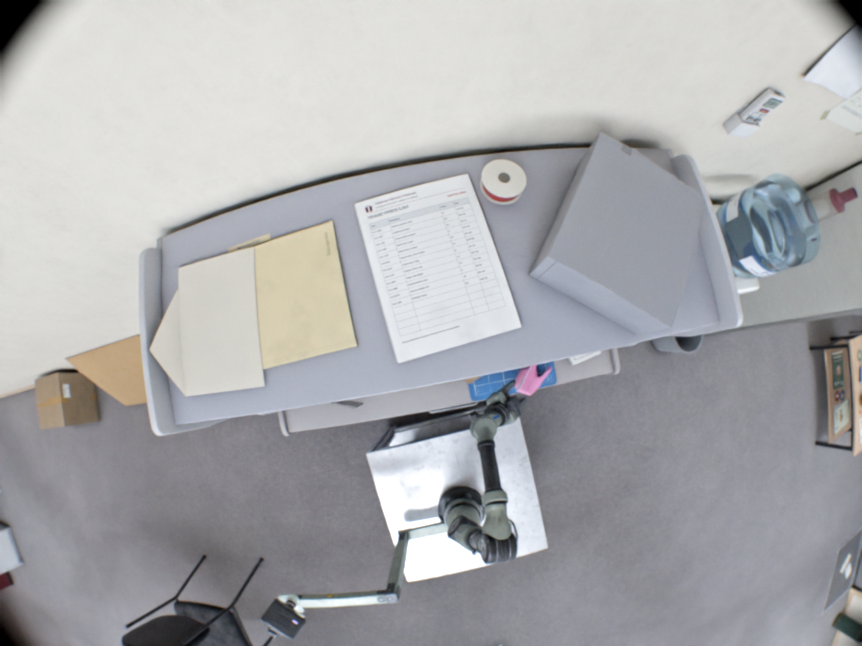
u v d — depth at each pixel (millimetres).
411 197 604
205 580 1750
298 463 1821
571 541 1790
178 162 440
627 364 1864
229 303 587
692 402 1848
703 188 561
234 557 1770
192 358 580
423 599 1762
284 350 584
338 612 1749
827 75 285
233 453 1821
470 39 352
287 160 544
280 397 585
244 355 581
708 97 454
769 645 1659
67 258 539
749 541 1767
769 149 618
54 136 248
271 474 1815
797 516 1772
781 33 245
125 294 873
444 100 476
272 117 425
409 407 1173
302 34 293
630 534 1789
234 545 1776
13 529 1707
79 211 423
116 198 448
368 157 600
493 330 588
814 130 481
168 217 583
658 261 488
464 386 1179
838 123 417
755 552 1758
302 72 355
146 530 1769
